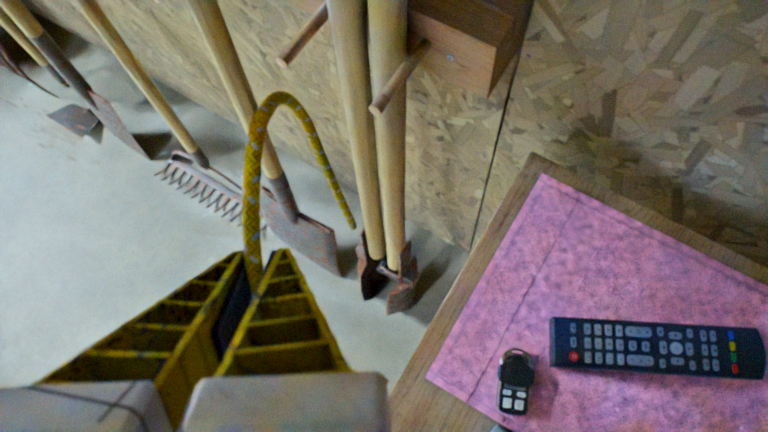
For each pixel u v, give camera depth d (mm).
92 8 935
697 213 687
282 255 141
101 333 1507
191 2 659
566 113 655
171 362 99
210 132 1672
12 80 1787
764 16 406
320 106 1108
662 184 674
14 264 1589
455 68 556
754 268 590
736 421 542
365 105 658
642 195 722
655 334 550
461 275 612
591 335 554
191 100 1712
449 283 1475
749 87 471
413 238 1521
